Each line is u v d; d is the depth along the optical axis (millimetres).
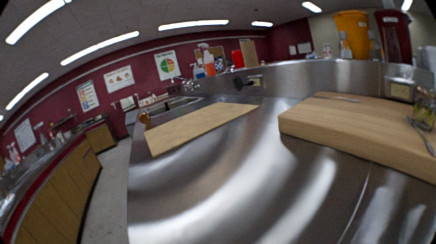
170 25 3249
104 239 872
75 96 2981
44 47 1008
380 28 185
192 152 339
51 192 700
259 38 5916
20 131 1681
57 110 2675
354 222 86
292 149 250
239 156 278
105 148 3337
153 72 4141
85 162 1744
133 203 207
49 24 704
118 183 1815
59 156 1083
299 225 118
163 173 281
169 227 156
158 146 412
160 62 4166
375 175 117
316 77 421
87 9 1089
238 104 639
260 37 5934
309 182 168
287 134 303
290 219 130
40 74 1552
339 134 189
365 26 234
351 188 126
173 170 284
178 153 350
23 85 1151
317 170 182
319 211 123
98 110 3483
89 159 1928
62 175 1017
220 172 247
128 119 2621
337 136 193
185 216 171
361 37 264
